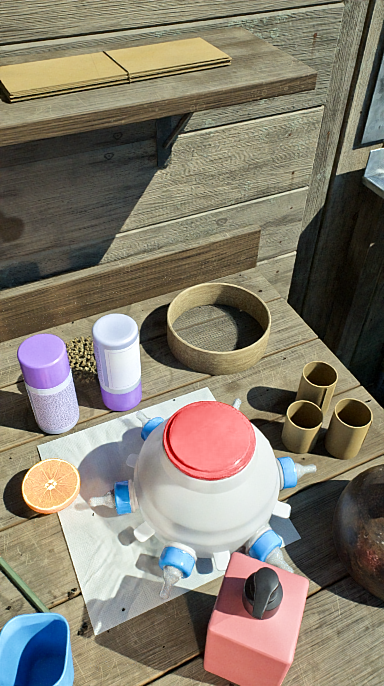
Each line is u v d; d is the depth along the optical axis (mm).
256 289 1015
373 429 795
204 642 594
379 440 781
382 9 956
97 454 756
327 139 1092
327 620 612
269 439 781
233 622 487
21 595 625
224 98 613
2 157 739
